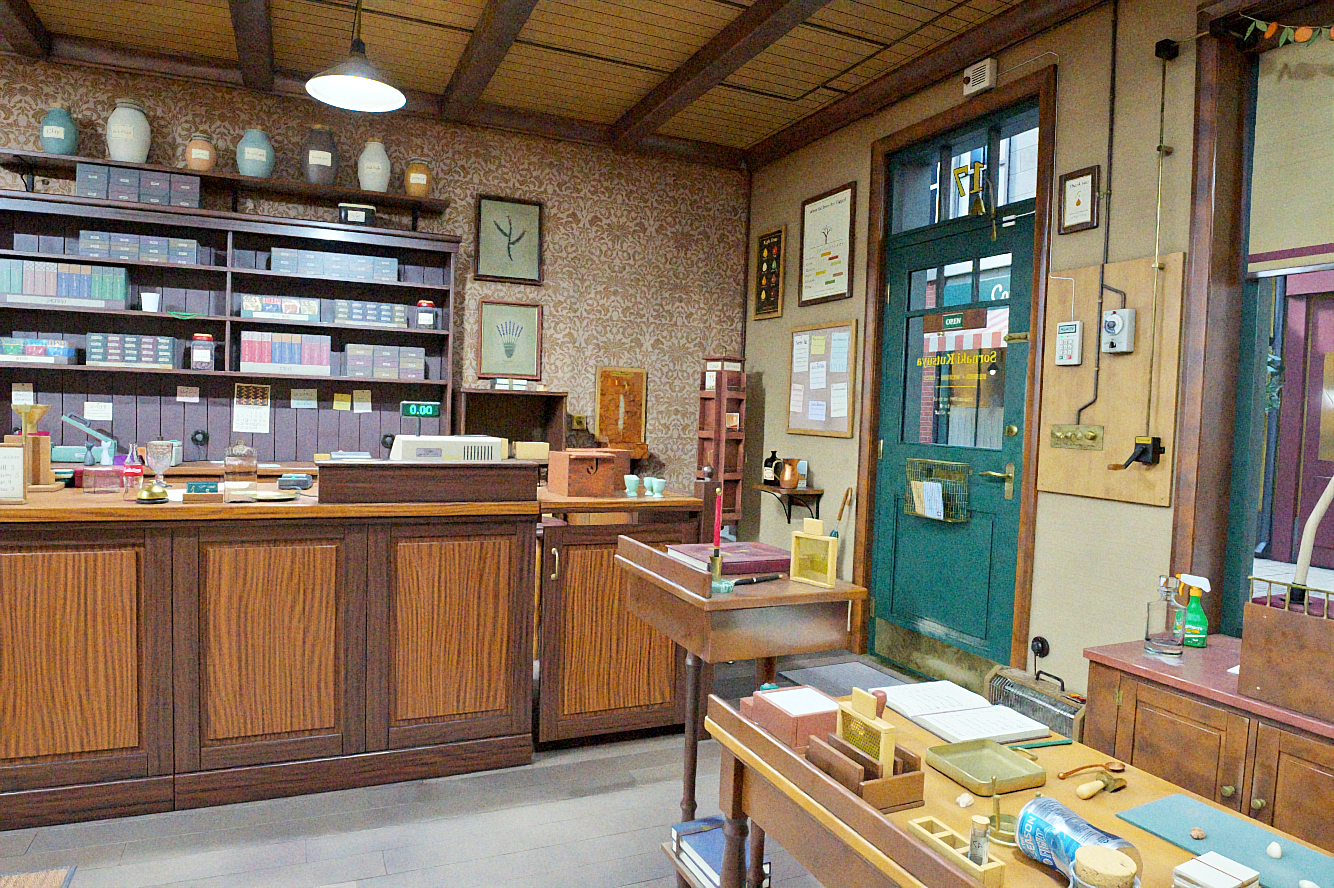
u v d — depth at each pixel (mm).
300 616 2485
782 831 1151
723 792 1278
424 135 4500
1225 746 2106
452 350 4366
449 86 4232
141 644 2320
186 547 2345
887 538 4108
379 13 3485
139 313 3776
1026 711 2940
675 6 3370
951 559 3706
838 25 3479
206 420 4125
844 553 4367
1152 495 2749
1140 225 2817
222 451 4164
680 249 5166
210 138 3950
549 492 3045
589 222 4915
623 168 4982
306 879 2055
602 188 4933
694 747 1824
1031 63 3253
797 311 4814
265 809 2400
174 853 2135
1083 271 3010
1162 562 2730
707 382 4957
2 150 3526
